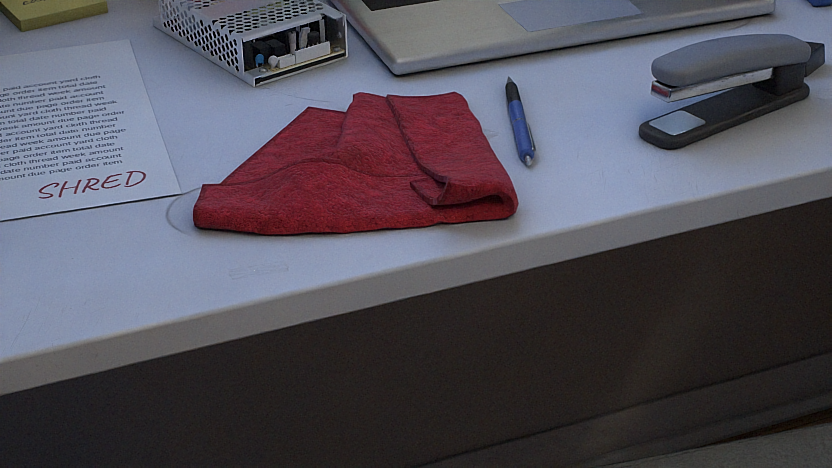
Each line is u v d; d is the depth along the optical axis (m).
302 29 1.295
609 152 1.157
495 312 1.893
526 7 1.349
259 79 1.266
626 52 1.306
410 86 1.260
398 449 1.928
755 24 1.350
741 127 1.186
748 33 1.334
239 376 1.795
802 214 2.010
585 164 1.142
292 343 1.803
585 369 1.985
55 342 0.963
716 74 1.152
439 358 1.891
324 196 1.076
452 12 1.344
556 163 1.144
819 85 1.245
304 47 1.285
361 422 1.889
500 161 1.149
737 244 1.991
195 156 1.166
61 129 1.208
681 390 2.064
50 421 1.728
